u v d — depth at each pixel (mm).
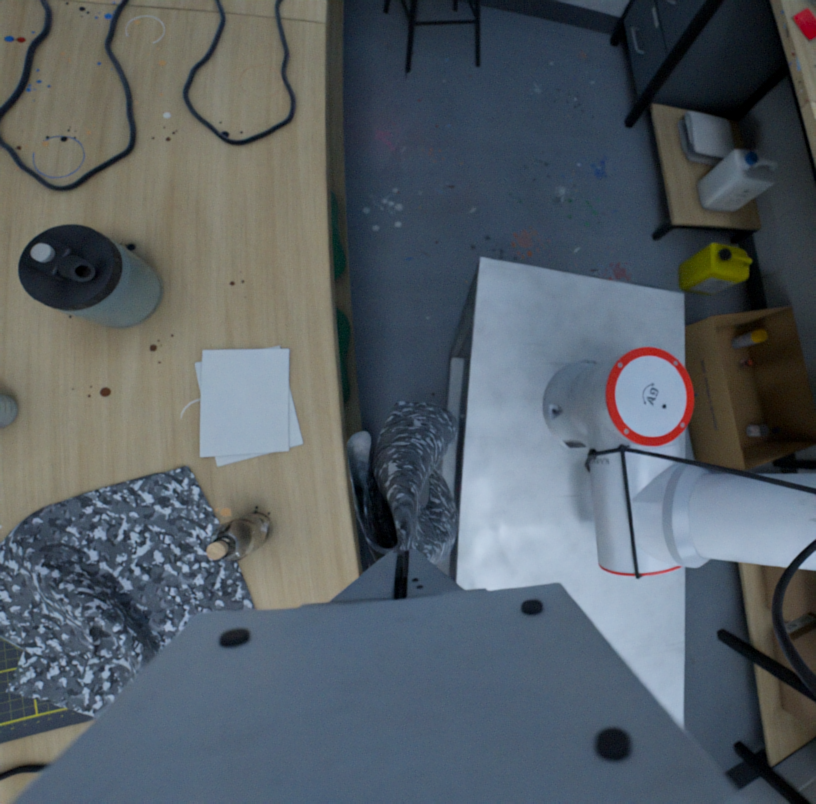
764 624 1537
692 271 1735
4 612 323
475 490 590
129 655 346
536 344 660
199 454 423
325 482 470
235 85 486
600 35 1884
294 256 492
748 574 1541
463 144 1533
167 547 394
